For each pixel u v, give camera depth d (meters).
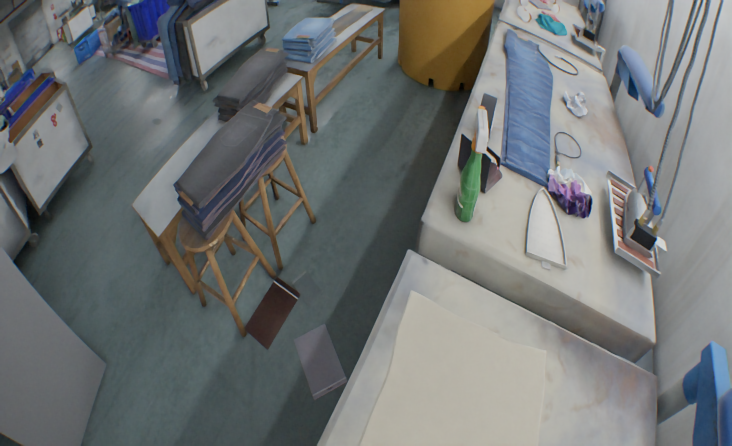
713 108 0.596
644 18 1.264
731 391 0.231
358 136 2.387
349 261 1.768
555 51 1.502
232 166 1.193
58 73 5.231
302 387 1.374
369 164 2.208
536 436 0.481
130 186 2.178
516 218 0.789
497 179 0.865
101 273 1.674
